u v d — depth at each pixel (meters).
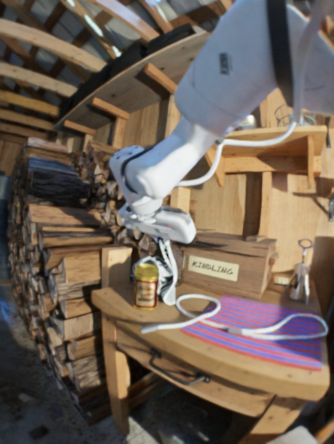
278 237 0.836
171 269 0.490
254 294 0.483
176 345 0.282
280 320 0.337
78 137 2.289
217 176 0.861
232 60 0.117
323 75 0.100
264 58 0.104
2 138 2.732
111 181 0.968
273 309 0.395
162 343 0.301
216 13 0.880
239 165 0.872
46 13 0.966
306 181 0.758
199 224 1.114
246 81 0.128
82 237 0.665
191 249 0.623
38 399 0.491
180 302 0.451
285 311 0.376
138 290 0.390
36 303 0.683
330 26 0.456
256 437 0.170
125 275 0.585
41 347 0.725
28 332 0.932
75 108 1.453
